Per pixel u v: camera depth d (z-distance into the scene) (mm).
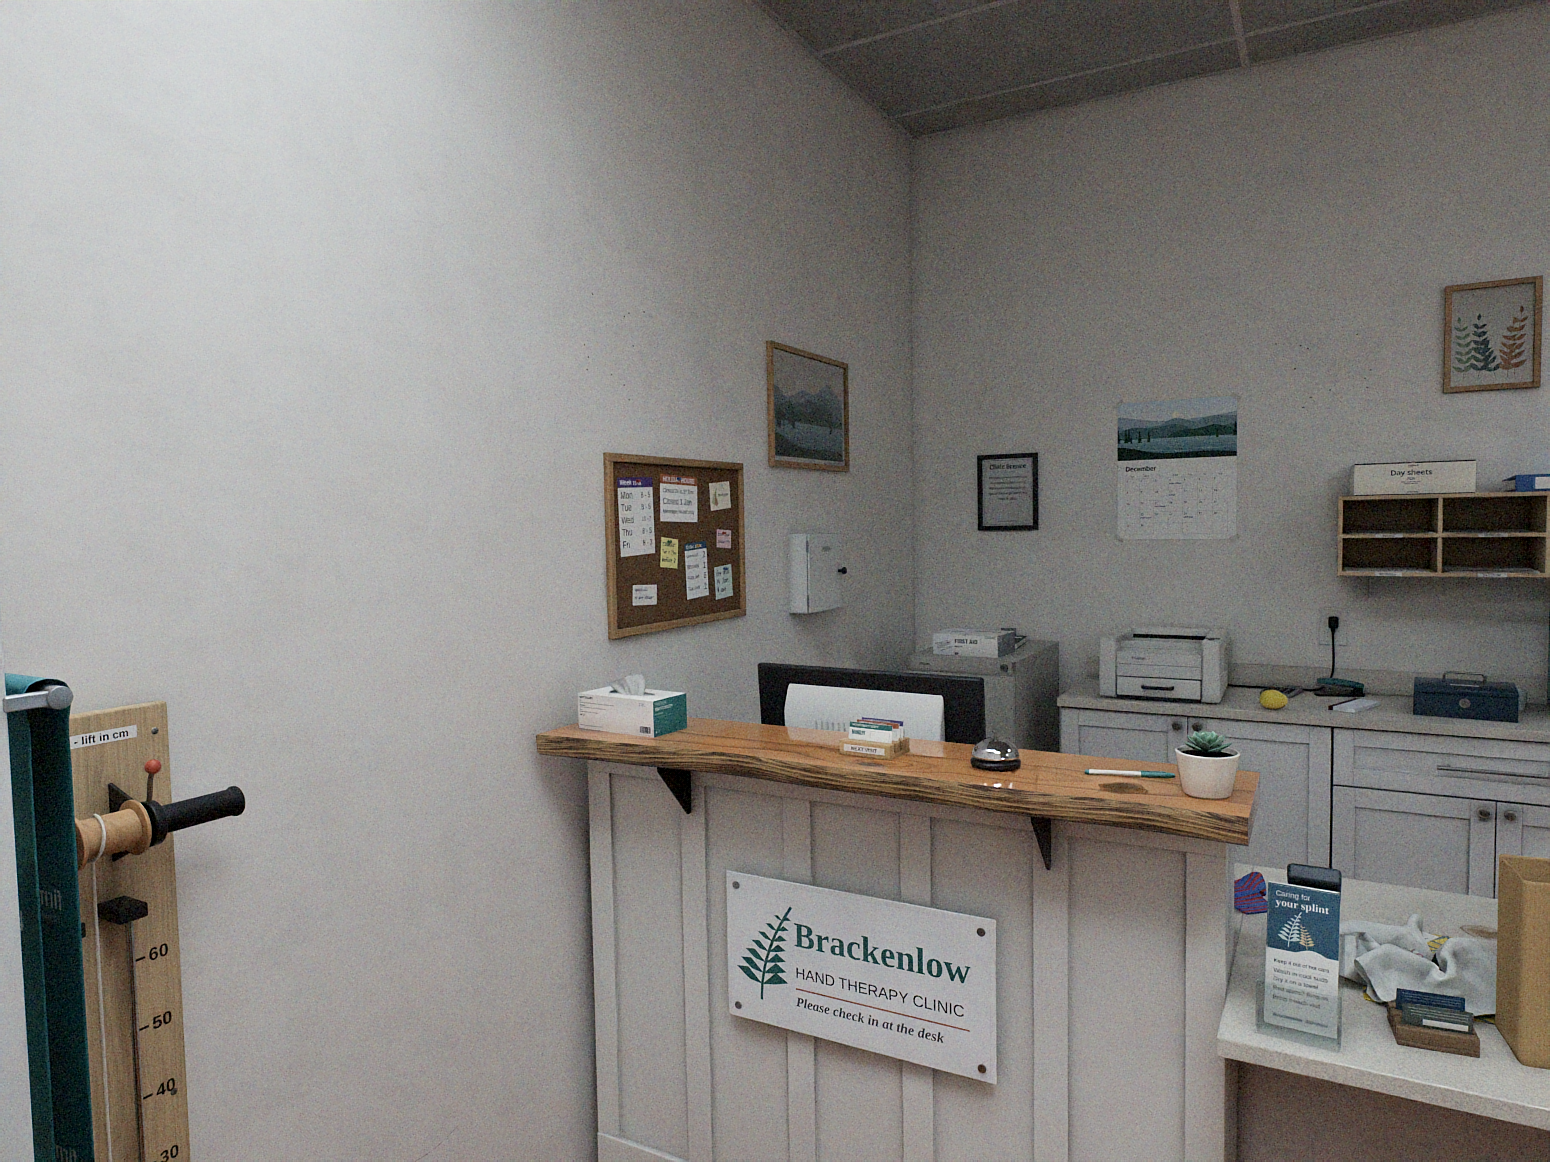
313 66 1664
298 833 1655
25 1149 911
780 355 3072
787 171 3108
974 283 3910
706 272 2713
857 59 3292
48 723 974
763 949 2000
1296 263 3363
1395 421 3250
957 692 2068
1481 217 3108
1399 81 3193
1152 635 3566
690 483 2641
